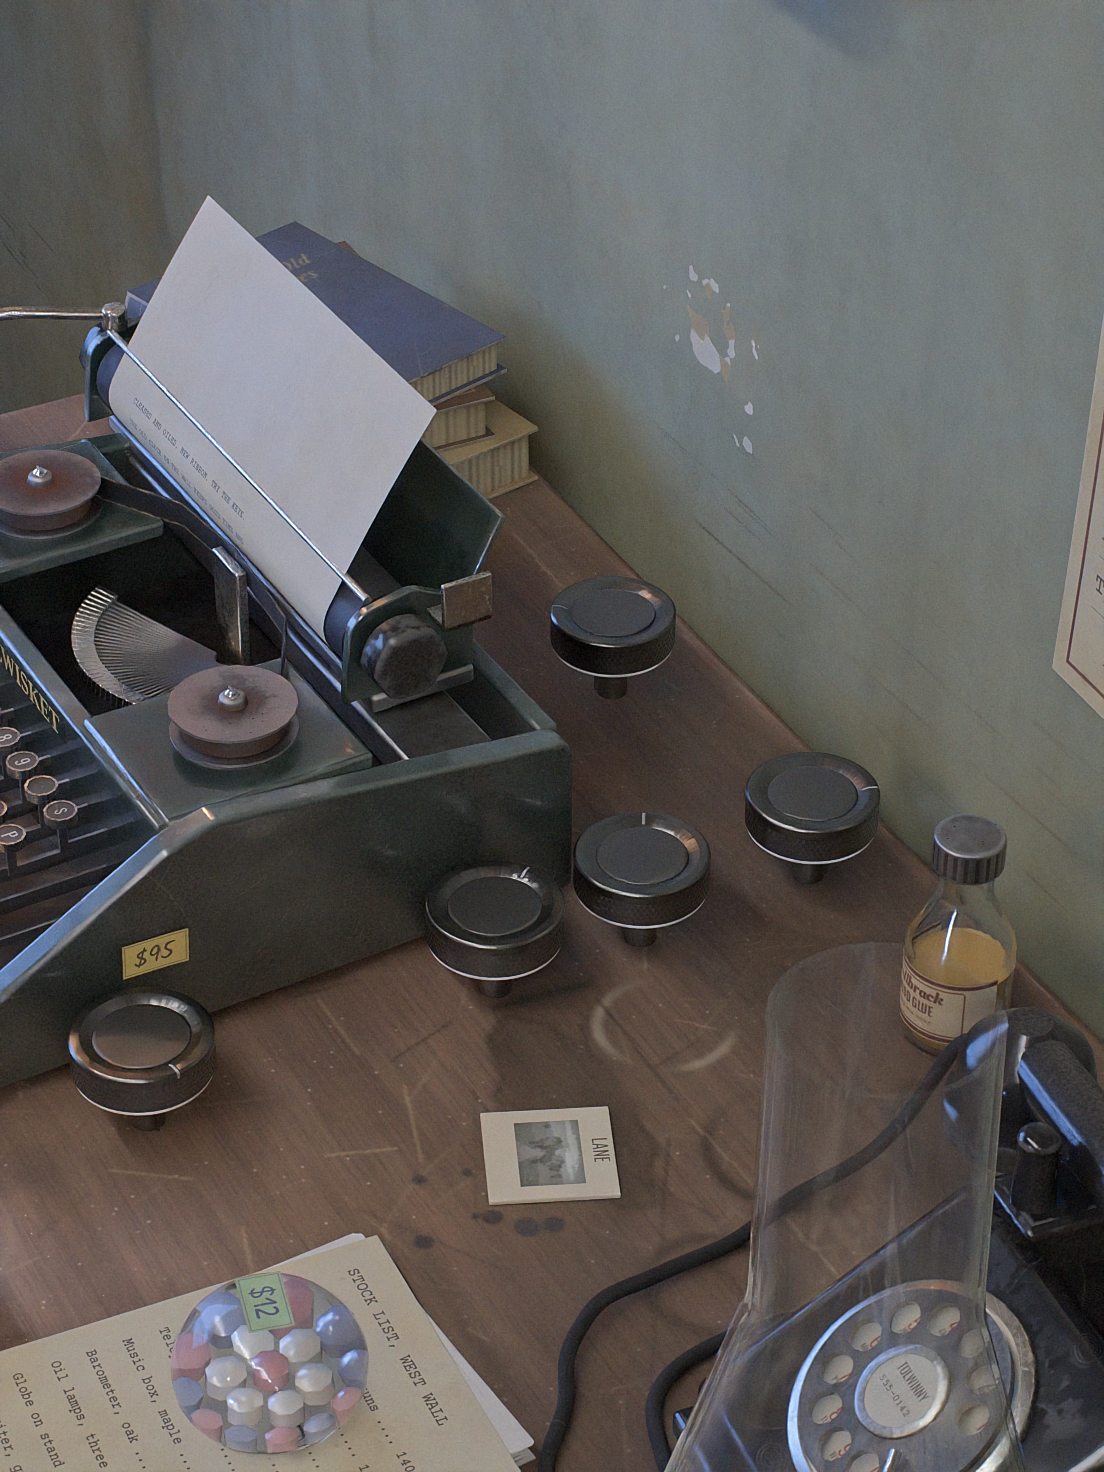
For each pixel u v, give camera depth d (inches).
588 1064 57.10
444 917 57.25
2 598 65.41
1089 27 51.58
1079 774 57.53
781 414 63.16
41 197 97.59
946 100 55.52
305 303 60.48
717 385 65.04
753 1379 49.29
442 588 57.33
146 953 56.07
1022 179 54.23
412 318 70.17
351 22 75.35
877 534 61.27
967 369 57.17
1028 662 57.99
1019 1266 48.29
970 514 58.33
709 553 67.22
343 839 56.99
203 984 57.07
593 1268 53.46
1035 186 53.97
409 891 58.32
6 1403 50.71
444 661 58.06
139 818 56.17
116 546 62.19
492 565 68.51
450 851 58.32
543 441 72.53
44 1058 56.17
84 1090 54.65
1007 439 56.67
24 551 61.66
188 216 87.58
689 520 67.59
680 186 64.18
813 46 58.67
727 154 62.29
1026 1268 48.23
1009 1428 46.67
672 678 65.57
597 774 63.23
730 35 61.03
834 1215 54.38
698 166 63.36
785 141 60.36
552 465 72.46
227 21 81.67
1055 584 56.59
